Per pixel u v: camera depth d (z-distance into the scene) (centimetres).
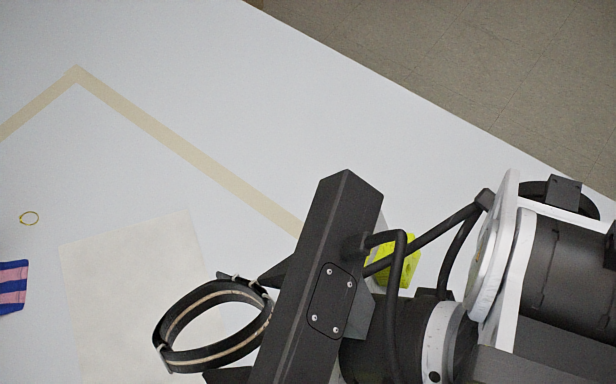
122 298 70.2
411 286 71.4
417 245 36.1
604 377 22.8
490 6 225.5
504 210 28.4
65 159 79.9
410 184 78.6
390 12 223.3
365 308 36.1
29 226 74.8
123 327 68.4
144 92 85.9
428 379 35.0
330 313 32.8
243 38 91.4
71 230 74.6
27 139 81.5
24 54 89.3
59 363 66.3
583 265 25.6
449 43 215.7
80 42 90.6
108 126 82.8
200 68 88.3
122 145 81.2
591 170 188.9
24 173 78.8
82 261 72.5
